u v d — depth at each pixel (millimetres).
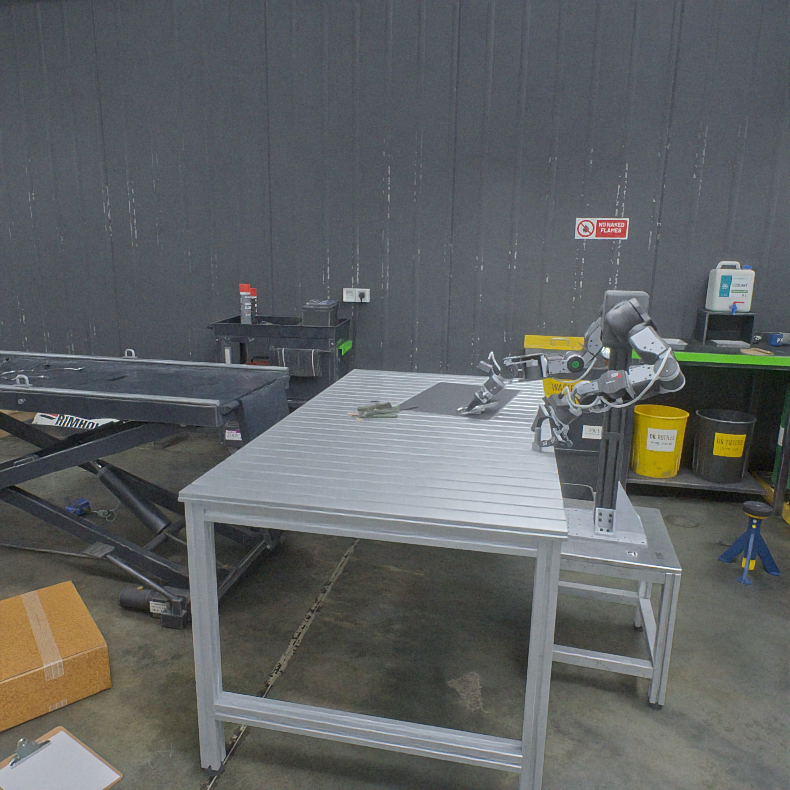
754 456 3761
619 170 3583
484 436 1903
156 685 1934
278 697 1891
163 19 3965
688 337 3697
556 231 3729
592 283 3748
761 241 3505
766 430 3714
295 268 4129
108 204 4324
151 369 2716
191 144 4103
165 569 2392
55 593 2152
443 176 3801
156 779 1593
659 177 3544
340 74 3803
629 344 1802
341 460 1665
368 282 4045
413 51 3685
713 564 2750
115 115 4174
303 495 1434
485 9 3554
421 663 2058
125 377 2544
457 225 3846
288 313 4211
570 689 1947
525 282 3831
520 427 2014
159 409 2132
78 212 4389
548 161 3655
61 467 2339
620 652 2132
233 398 2217
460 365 4032
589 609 2386
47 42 4167
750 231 3506
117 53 4079
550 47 3524
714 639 2213
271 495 1421
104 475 2594
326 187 3968
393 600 2426
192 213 4206
